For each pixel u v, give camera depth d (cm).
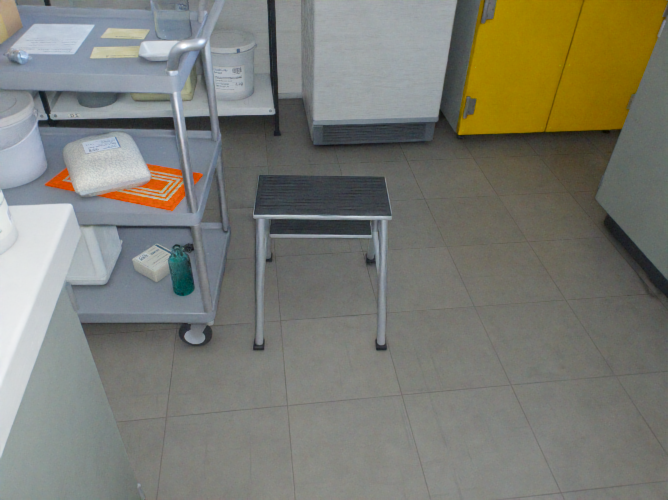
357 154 271.3
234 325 181.3
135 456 144.7
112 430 98.8
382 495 138.9
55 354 74.6
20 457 63.0
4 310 59.8
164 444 147.6
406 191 247.1
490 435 153.1
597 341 181.5
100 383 93.4
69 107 265.7
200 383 163.1
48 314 65.2
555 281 203.7
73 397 80.5
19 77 116.7
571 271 208.4
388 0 231.2
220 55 262.0
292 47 302.0
